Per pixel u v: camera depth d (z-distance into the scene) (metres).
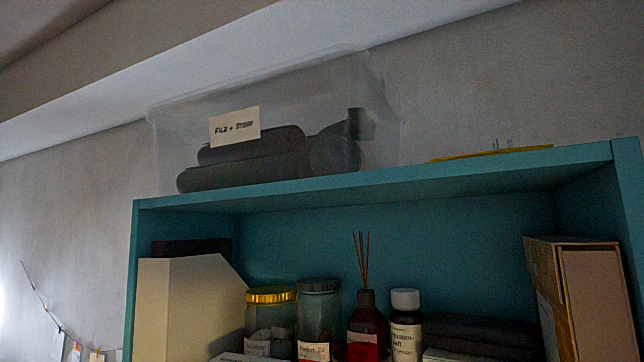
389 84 0.844
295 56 0.916
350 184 0.324
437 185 0.336
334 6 0.718
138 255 0.472
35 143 1.638
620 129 0.610
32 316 1.544
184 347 0.444
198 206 0.476
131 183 1.317
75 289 1.403
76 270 1.420
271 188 0.370
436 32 0.804
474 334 0.376
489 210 0.460
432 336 0.402
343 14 0.746
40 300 1.530
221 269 0.521
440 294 0.475
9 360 1.591
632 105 0.607
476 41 0.756
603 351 0.280
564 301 0.241
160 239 0.507
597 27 0.649
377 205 0.539
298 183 0.353
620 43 0.628
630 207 0.222
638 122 0.599
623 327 0.230
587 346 0.327
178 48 0.857
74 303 1.392
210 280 0.498
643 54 0.609
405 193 0.401
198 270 0.480
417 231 0.502
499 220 0.452
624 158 0.227
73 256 1.447
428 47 0.808
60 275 1.476
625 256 0.230
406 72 0.826
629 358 0.226
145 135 1.317
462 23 0.777
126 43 0.966
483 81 0.736
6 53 1.311
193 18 0.830
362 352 0.442
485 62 0.740
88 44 1.078
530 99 0.687
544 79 0.680
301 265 0.591
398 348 0.429
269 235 0.634
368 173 0.316
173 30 0.864
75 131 1.480
